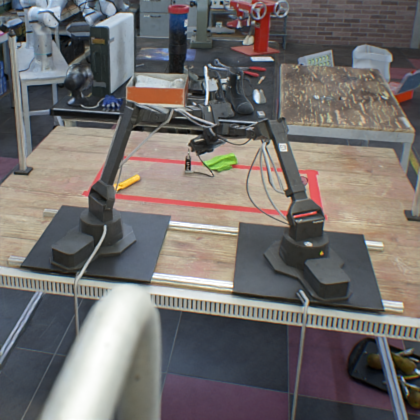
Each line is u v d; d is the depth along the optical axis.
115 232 1.781
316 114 3.196
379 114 3.183
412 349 2.588
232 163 2.382
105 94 3.551
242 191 2.186
